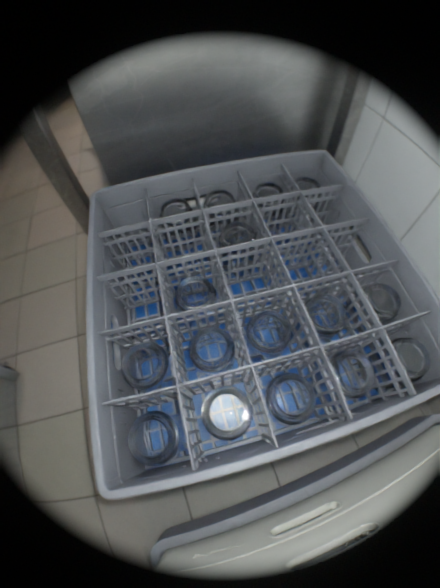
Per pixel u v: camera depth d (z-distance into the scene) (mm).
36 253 781
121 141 459
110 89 368
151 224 412
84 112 386
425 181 399
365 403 391
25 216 875
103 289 379
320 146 611
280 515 304
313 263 499
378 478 285
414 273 341
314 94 479
